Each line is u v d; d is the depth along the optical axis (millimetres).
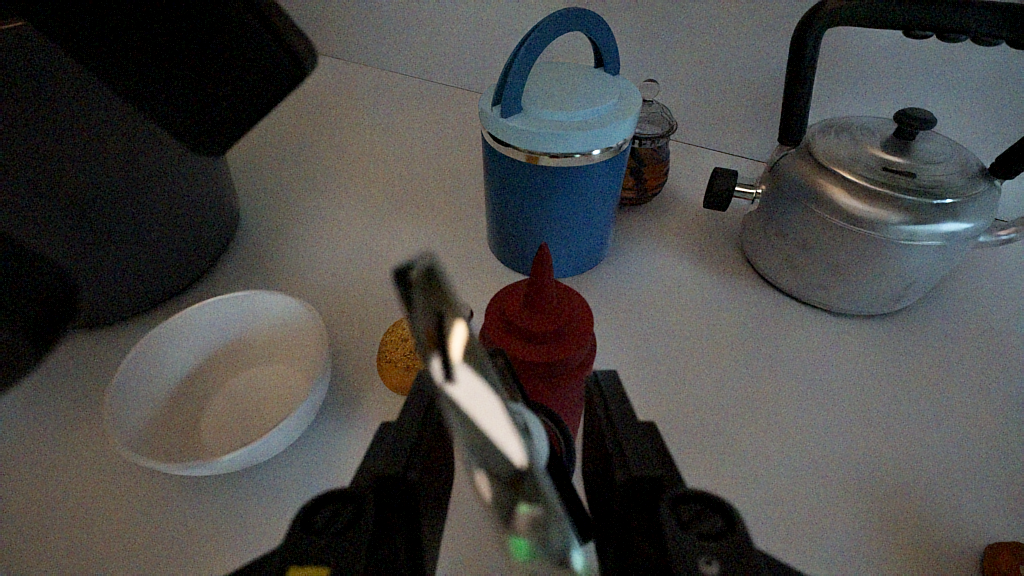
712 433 345
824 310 430
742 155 616
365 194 557
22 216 306
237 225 484
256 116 80
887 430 347
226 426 337
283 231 508
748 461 330
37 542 293
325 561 61
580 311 204
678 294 443
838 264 381
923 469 327
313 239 499
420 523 78
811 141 394
